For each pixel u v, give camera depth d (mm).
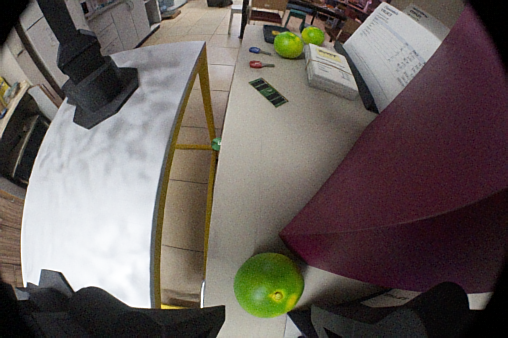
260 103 240
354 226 58
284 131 223
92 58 195
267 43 326
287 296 100
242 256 157
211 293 137
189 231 979
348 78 259
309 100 256
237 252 158
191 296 808
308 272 155
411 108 78
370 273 62
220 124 1319
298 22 2647
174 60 354
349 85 248
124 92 287
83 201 197
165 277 834
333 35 1490
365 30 281
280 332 123
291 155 210
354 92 252
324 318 50
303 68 296
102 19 848
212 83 1511
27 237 121
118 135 254
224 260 154
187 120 1306
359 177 96
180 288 820
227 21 2273
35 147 717
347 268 82
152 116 277
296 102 250
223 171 192
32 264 101
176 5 2443
